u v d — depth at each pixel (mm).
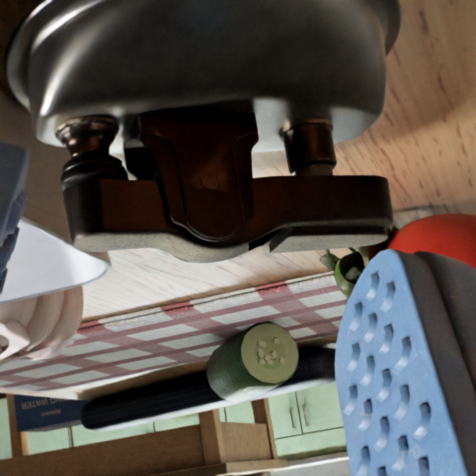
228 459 3218
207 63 107
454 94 203
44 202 159
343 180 119
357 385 87
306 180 117
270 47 108
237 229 111
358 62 116
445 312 80
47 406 3459
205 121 115
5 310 245
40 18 106
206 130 114
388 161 241
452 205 293
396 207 285
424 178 260
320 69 113
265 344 424
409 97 201
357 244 124
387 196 121
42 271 198
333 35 110
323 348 546
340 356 94
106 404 623
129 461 3242
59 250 198
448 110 212
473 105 211
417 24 168
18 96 124
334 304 416
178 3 101
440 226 271
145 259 299
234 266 327
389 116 210
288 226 115
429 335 76
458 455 65
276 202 115
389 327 83
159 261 304
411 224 284
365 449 81
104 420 623
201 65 107
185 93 110
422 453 70
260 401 3787
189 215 110
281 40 108
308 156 121
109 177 110
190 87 109
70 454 3329
